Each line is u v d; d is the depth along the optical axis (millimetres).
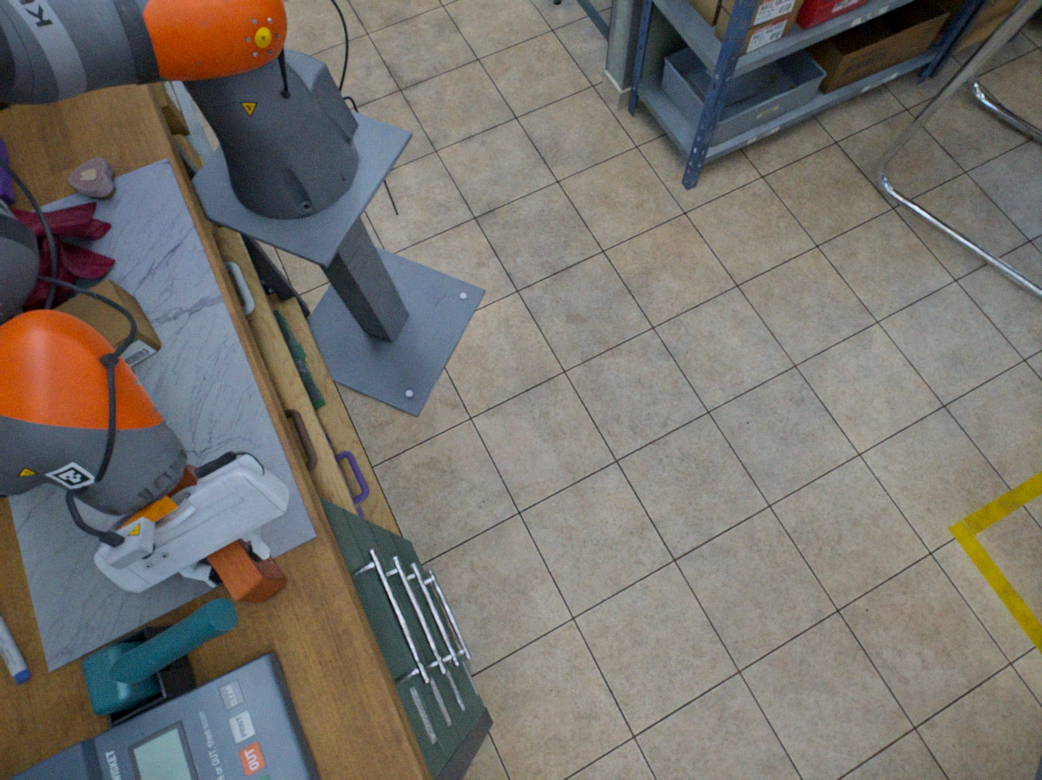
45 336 560
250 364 895
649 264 1959
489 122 2155
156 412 652
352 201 1188
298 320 1747
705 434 1767
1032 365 1840
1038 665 1559
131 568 690
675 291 1926
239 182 1132
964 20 1981
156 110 1062
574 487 1714
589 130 2143
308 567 797
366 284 1560
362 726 735
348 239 1401
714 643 1576
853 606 1607
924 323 1888
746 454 1746
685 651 1570
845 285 1934
